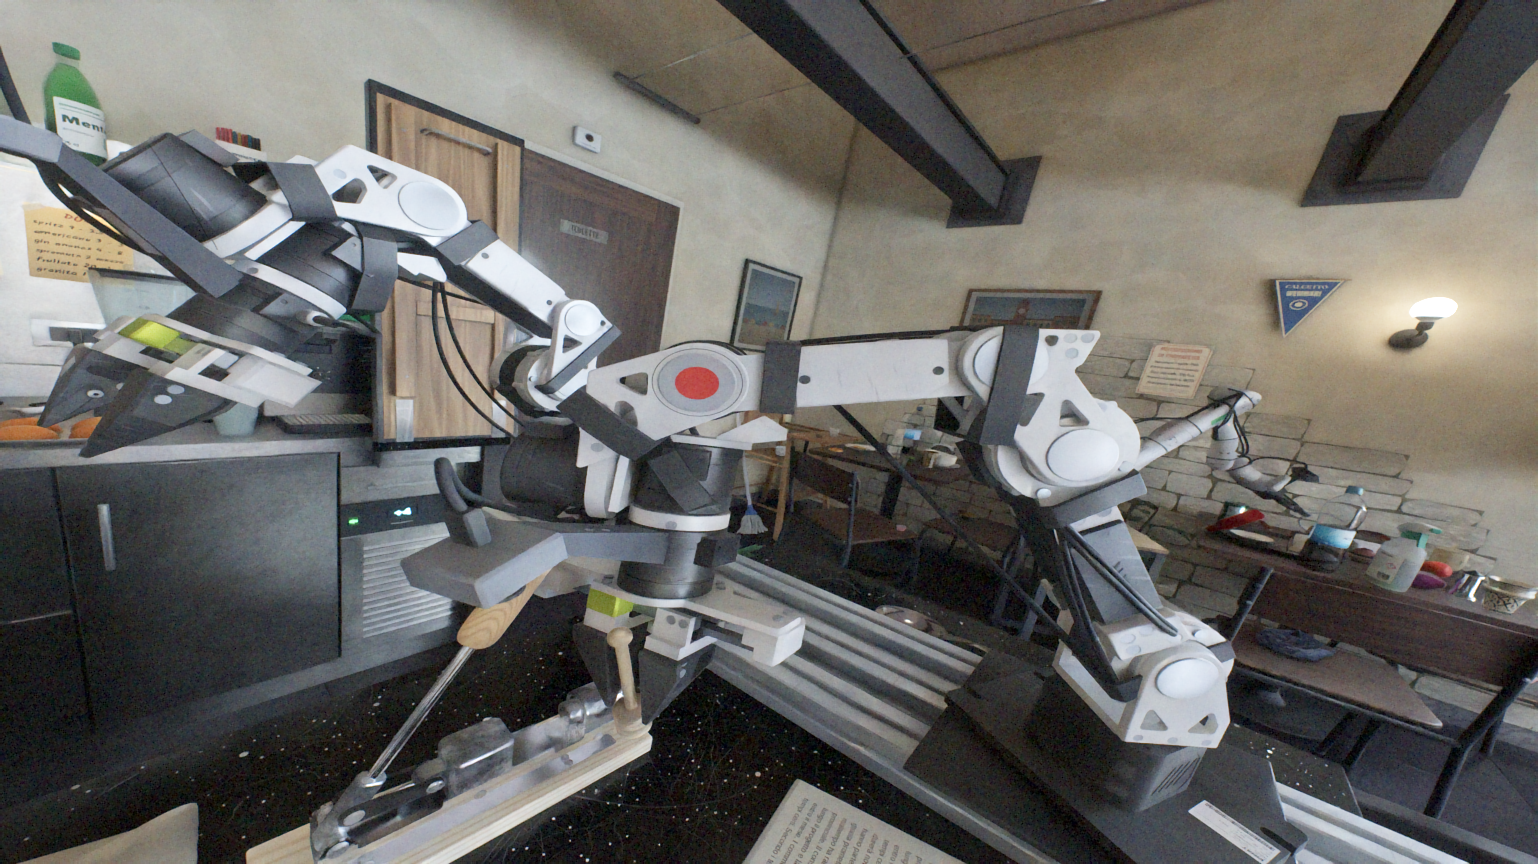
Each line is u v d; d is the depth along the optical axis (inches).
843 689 16.46
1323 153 75.34
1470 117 54.37
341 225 12.36
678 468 10.25
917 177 113.85
